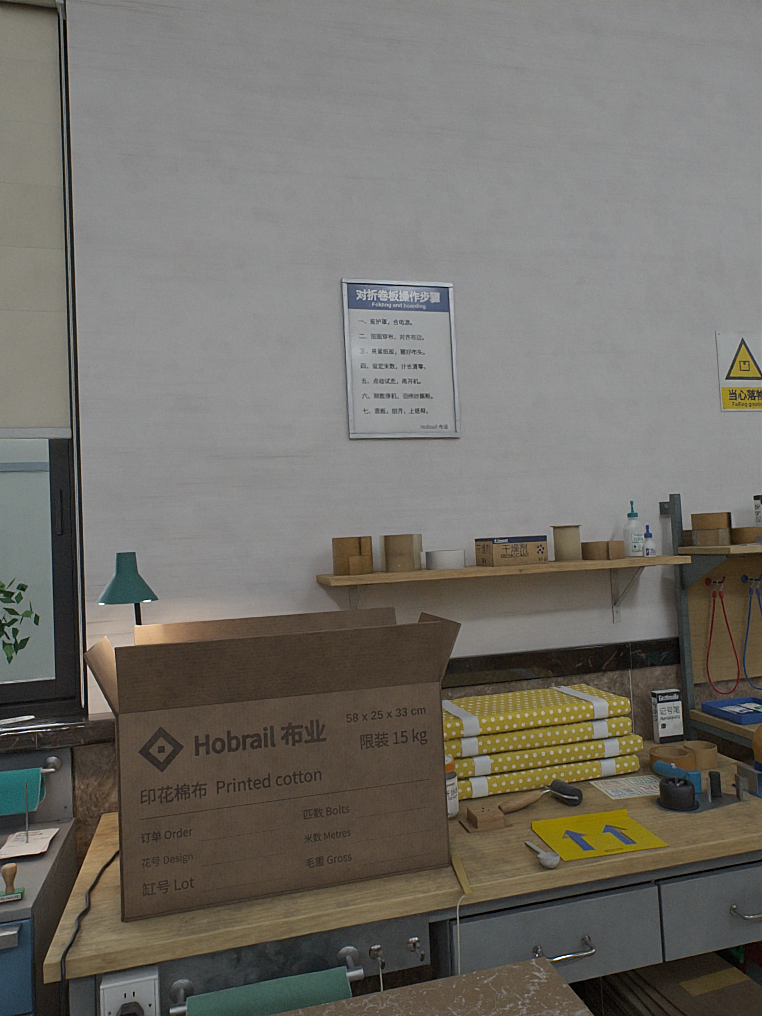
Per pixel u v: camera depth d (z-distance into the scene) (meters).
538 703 1.745
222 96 1.864
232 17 1.883
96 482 1.734
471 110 2.041
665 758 1.720
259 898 1.219
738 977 1.661
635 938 1.325
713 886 1.372
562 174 2.103
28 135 1.774
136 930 1.140
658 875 1.361
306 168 1.910
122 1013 1.053
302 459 1.863
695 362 2.181
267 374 1.853
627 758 1.746
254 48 1.893
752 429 2.219
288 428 1.858
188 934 1.120
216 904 1.202
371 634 1.259
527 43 2.098
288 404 1.862
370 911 1.186
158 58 1.829
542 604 2.010
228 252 1.845
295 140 1.906
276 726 1.242
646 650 2.050
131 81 1.809
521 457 2.019
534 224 2.070
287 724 1.247
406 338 1.945
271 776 1.236
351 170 1.941
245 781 1.224
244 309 1.847
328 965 1.196
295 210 1.896
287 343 1.870
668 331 2.163
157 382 1.783
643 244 2.158
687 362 2.174
